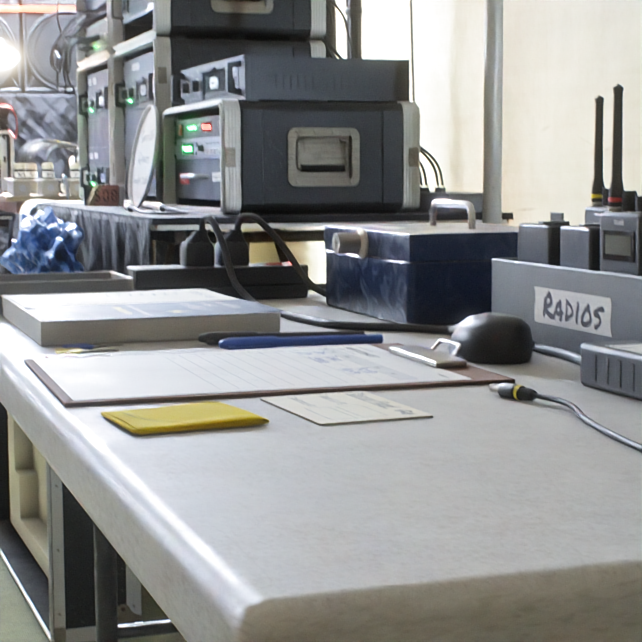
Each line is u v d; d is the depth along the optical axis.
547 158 4.911
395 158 2.993
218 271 1.664
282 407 0.905
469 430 0.828
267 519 0.618
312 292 7.351
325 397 0.942
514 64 5.116
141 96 3.678
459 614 0.519
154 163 3.324
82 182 4.438
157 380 1.009
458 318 1.392
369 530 0.598
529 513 0.627
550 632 0.532
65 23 6.690
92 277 1.667
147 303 1.398
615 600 0.540
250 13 3.481
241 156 2.890
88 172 4.461
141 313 1.299
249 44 3.489
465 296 1.392
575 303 1.159
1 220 5.461
